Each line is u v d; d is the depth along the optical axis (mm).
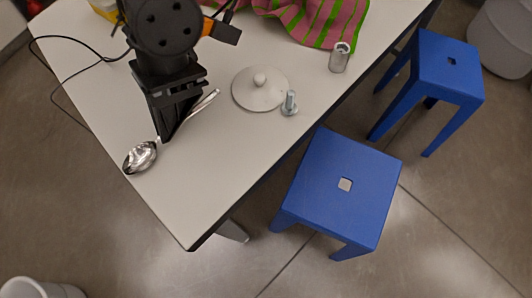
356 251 669
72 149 1196
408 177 1107
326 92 413
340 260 918
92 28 494
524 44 1056
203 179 362
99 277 964
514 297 869
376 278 952
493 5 1127
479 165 1116
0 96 1359
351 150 683
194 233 334
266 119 396
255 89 400
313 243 1014
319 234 1027
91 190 1113
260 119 396
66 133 1233
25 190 1113
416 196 1073
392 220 1038
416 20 506
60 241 1019
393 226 1028
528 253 937
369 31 465
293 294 941
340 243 1011
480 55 1313
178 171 367
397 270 959
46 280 948
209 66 438
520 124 1198
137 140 387
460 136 1178
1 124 1274
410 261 970
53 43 485
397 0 504
